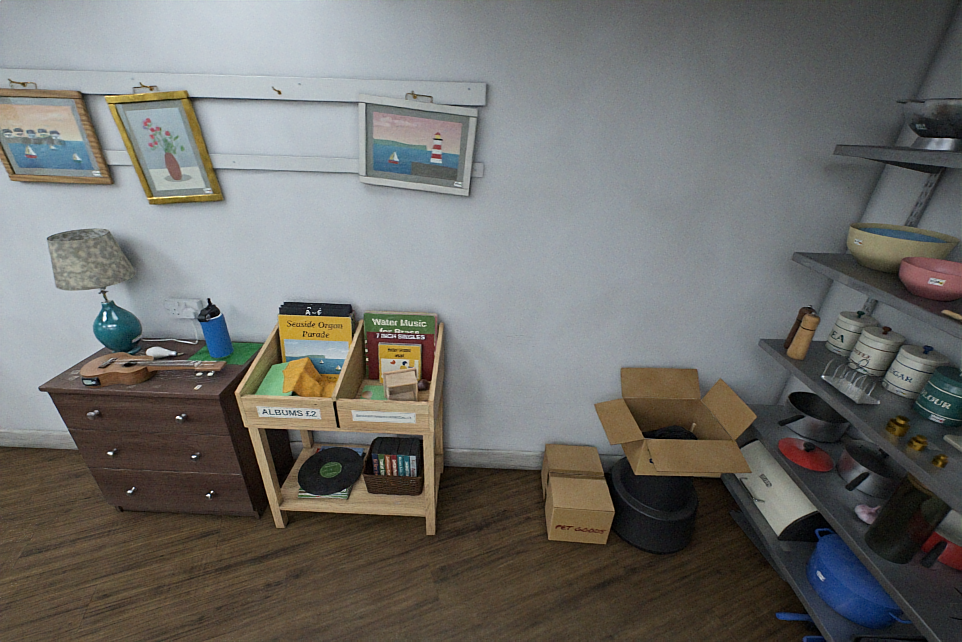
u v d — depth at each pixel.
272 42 1.384
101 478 1.781
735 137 1.469
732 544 1.850
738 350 1.859
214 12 1.351
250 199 1.622
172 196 1.602
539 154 1.515
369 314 1.773
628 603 1.611
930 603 1.028
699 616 1.576
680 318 1.797
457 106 1.453
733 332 1.819
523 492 2.075
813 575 1.365
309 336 1.760
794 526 1.486
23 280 1.813
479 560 1.751
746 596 1.648
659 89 1.410
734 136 1.468
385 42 1.374
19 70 1.431
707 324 1.806
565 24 1.336
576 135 1.483
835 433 1.517
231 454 1.692
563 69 1.392
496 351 1.902
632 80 1.401
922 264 1.141
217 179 1.592
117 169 1.586
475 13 1.330
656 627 1.537
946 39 1.312
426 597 1.610
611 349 1.878
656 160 1.512
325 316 1.734
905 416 1.190
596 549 1.810
